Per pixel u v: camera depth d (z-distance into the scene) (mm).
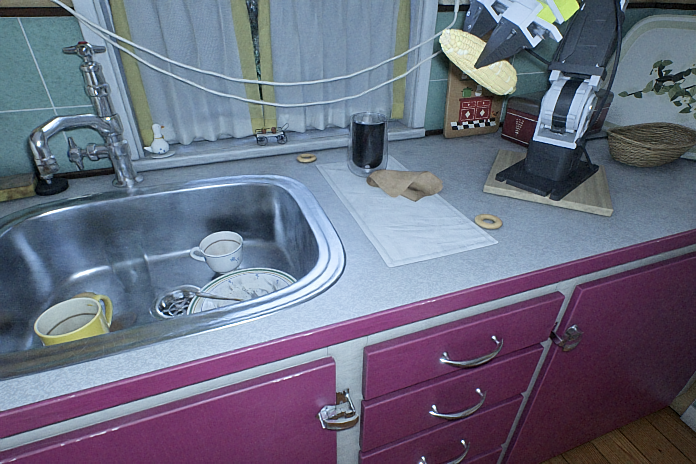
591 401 914
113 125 719
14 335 598
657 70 1019
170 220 783
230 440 516
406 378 588
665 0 1084
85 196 733
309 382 512
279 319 475
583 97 671
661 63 1014
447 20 917
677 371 1021
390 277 545
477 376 662
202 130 898
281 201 790
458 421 728
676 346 923
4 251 624
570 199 716
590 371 821
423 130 1026
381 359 541
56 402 382
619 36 546
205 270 786
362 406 599
